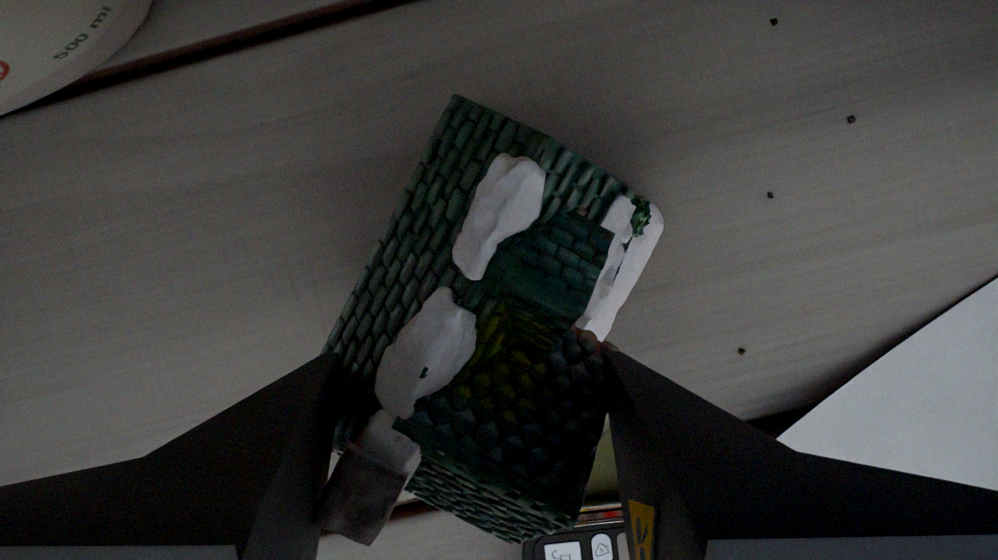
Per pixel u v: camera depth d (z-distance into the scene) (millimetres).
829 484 92
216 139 215
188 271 220
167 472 95
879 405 212
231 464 97
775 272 214
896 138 208
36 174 218
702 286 215
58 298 222
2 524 84
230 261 219
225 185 216
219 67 212
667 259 214
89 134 216
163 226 218
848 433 212
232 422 110
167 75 213
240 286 220
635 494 114
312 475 116
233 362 223
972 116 206
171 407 225
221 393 224
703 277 215
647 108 209
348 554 229
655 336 217
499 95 210
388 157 214
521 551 227
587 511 214
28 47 177
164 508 87
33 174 218
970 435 216
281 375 223
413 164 214
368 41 210
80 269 221
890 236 211
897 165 209
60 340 224
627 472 121
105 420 226
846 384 210
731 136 209
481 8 208
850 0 204
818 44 206
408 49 210
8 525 84
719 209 212
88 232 219
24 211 219
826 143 209
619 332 217
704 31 206
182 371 224
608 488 222
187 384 224
